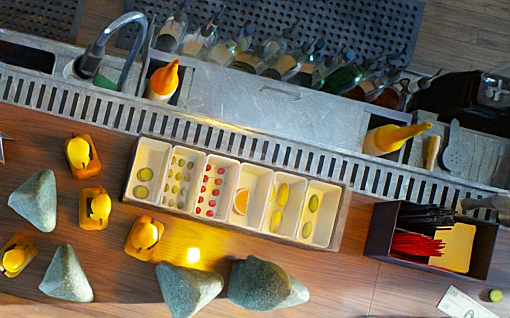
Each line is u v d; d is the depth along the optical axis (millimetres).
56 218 1066
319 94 1379
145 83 1558
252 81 1380
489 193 1086
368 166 1088
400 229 979
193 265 1063
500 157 1379
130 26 2148
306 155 1089
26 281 1062
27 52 1438
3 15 2162
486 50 2156
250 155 1089
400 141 1314
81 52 1390
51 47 1391
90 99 1093
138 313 1060
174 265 970
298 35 2158
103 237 1064
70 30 2148
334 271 1062
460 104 1369
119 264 1063
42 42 1391
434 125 1382
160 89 1346
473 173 1378
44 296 1061
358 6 2150
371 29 2156
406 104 1425
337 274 1062
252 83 1380
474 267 1012
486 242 998
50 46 1391
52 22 2149
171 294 889
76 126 1071
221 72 1381
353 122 1377
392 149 1345
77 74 1159
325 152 1089
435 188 1086
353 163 1088
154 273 1062
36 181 839
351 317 1059
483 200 1030
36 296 1061
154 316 1060
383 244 998
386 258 1006
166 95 1377
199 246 1064
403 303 1060
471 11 2161
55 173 1069
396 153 1397
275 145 1089
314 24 2148
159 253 1063
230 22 2148
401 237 979
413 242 937
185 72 1388
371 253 1030
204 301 828
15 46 1415
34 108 1093
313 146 1078
